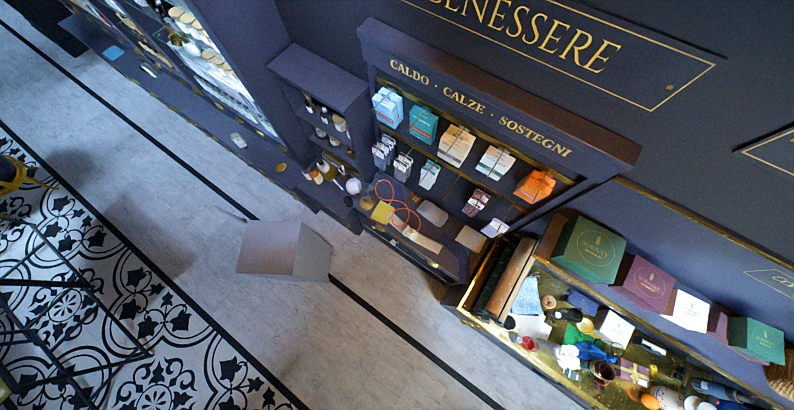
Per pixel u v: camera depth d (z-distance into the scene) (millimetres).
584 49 643
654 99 639
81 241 2817
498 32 731
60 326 2515
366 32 929
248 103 1802
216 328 2500
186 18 1332
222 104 2214
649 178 819
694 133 654
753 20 466
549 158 967
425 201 1957
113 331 2497
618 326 1583
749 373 964
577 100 760
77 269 2710
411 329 2487
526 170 1091
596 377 1507
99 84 3623
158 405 2282
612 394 1526
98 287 2644
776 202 667
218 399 2295
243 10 1131
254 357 2410
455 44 849
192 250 2774
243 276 2674
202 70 1987
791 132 544
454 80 858
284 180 2206
